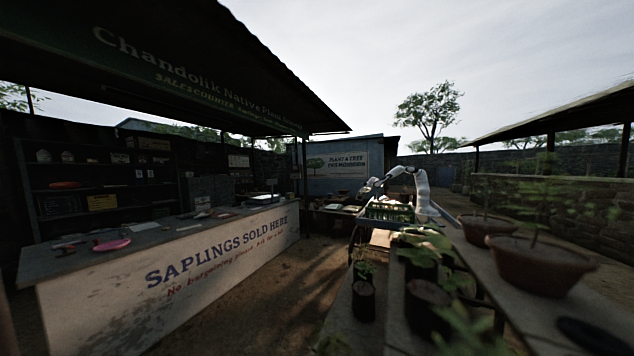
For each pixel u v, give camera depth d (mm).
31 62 1062
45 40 551
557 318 359
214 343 920
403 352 476
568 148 6664
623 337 333
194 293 1098
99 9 671
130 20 719
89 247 809
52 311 640
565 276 404
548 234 2300
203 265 1148
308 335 954
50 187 1502
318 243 2171
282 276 1500
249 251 1514
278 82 1211
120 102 1816
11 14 502
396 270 859
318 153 4883
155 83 805
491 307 871
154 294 914
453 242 778
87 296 713
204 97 1012
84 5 660
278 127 1659
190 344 918
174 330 1001
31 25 529
